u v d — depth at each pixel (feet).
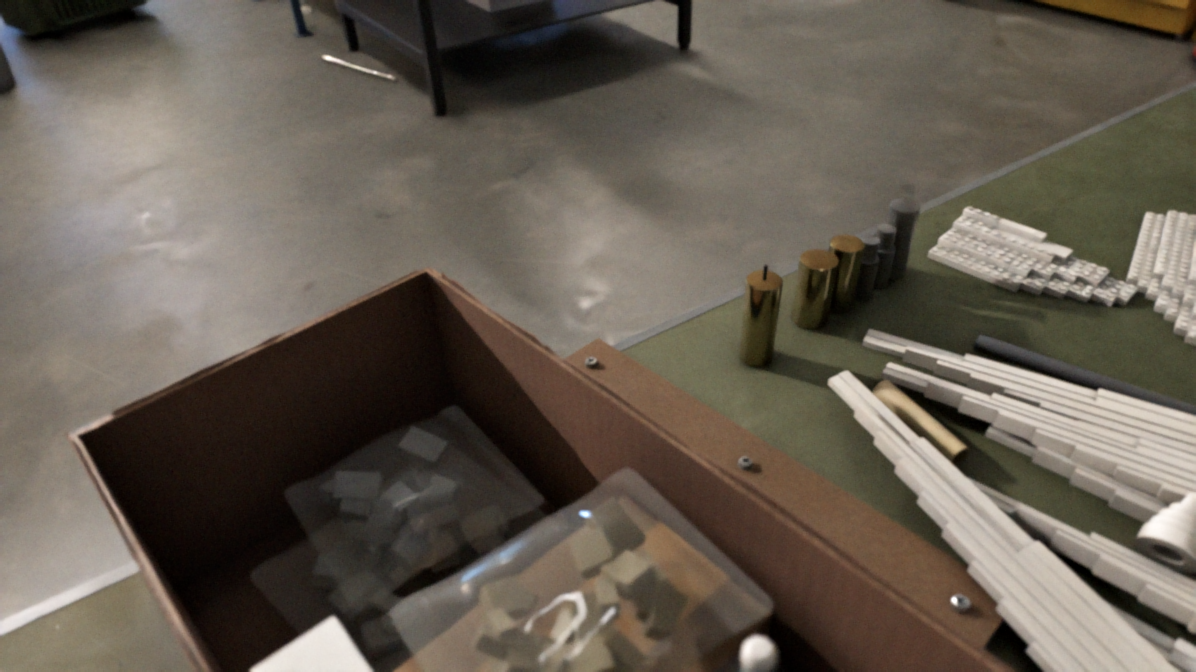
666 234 7.532
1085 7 11.922
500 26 10.275
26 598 4.607
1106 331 2.037
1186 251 2.227
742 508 1.115
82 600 1.518
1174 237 2.296
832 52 11.261
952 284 2.225
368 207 8.174
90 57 12.361
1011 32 11.652
